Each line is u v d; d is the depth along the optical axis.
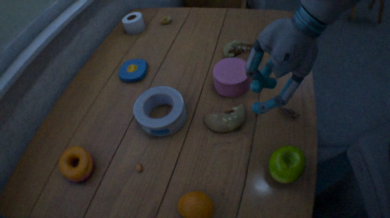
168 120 0.496
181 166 0.444
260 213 0.325
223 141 0.479
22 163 0.458
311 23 0.306
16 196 0.363
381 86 1.251
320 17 0.290
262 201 0.346
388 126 0.289
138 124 0.553
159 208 0.372
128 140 0.516
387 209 0.160
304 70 0.330
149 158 0.470
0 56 0.495
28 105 0.556
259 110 0.417
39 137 0.539
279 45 0.334
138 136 0.523
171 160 0.460
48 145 0.515
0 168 0.401
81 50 0.802
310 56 0.332
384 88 1.226
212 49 0.743
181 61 0.722
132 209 0.368
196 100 0.589
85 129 0.555
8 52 0.525
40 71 0.611
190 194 0.339
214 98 0.584
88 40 0.837
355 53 1.589
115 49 0.836
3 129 0.449
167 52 0.771
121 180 0.428
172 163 0.453
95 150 0.498
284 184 0.363
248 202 0.351
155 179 0.425
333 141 1.076
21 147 0.504
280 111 0.511
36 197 0.374
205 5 1.781
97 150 0.498
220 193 0.379
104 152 0.492
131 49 0.818
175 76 0.673
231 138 0.481
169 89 0.572
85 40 0.820
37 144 0.517
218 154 0.455
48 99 0.642
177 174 0.430
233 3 1.692
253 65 0.392
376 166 0.241
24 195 0.371
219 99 0.579
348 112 1.196
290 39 0.324
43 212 0.340
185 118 0.543
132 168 0.452
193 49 0.759
